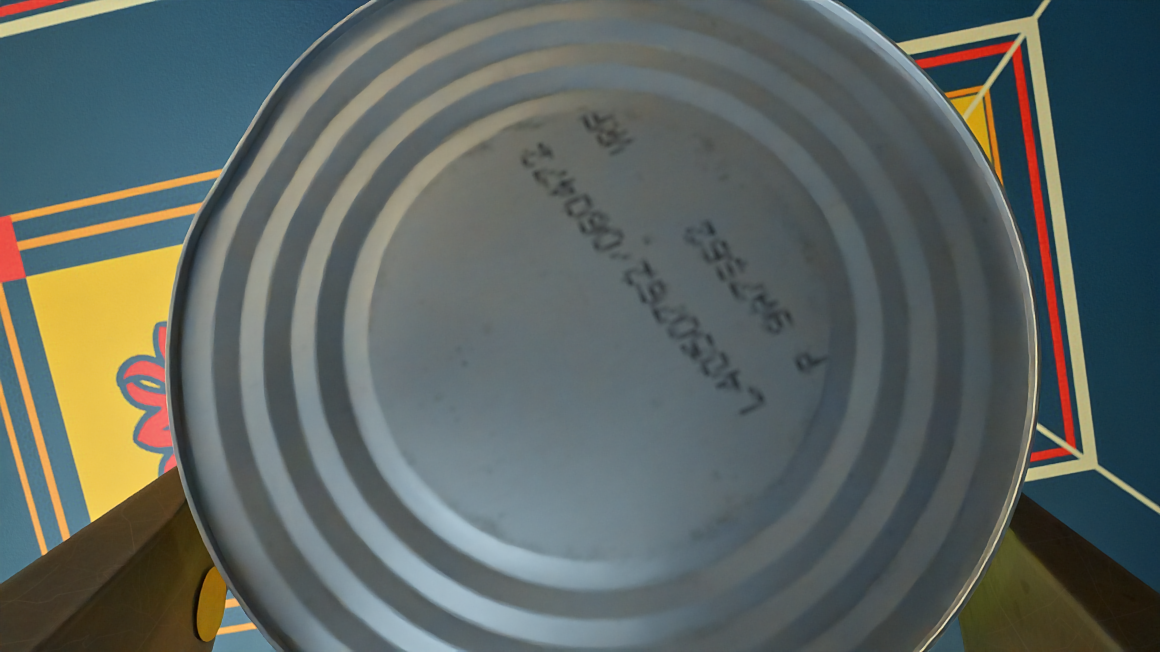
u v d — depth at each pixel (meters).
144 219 0.256
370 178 0.088
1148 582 0.257
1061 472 0.254
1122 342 0.249
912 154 0.087
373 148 0.089
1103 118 0.241
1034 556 0.081
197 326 0.086
